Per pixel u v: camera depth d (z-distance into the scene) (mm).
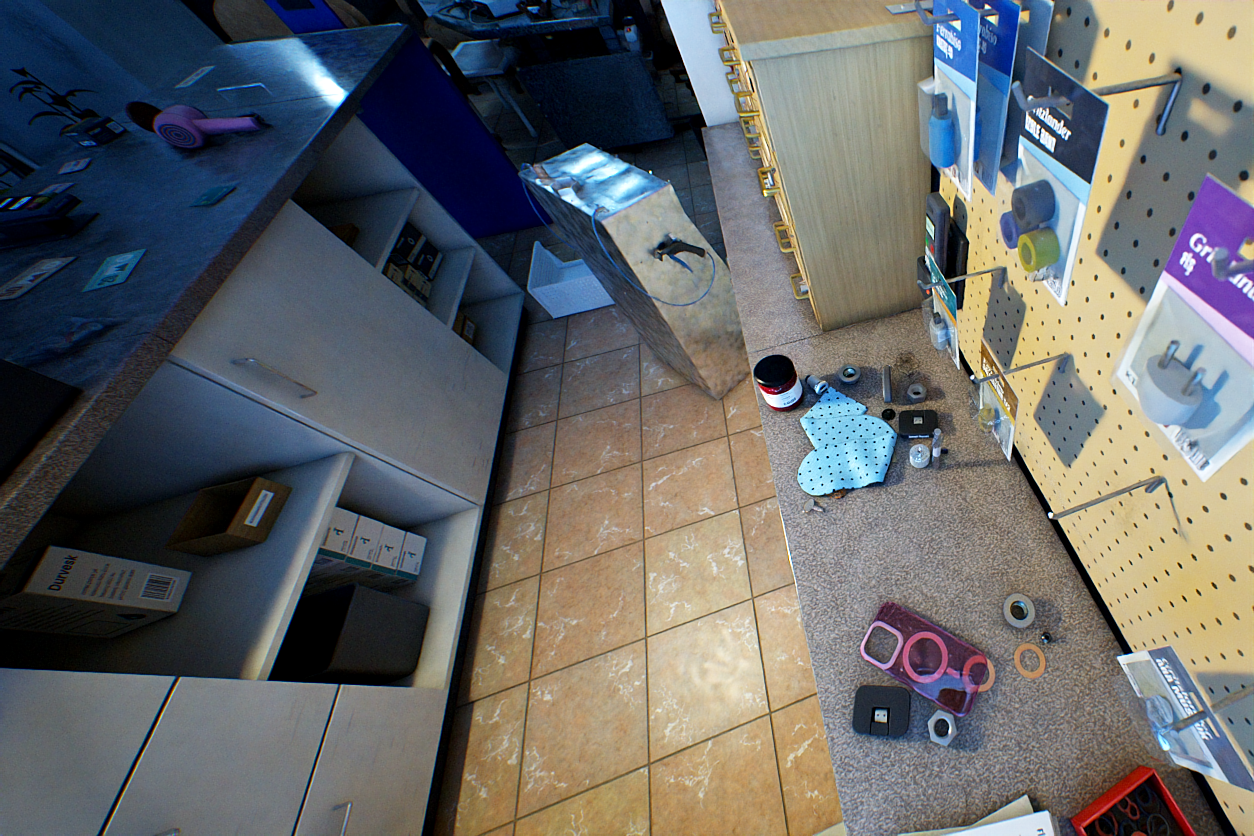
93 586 877
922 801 475
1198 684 431
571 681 1321
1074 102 239
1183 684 306
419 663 1265
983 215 567
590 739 1242
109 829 672
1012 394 432
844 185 654
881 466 679
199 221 1067
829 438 718
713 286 1601
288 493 1122
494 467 1703
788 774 1195
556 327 2154
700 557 1523
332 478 1147
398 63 1954
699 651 1362
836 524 648
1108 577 537
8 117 2594
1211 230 187
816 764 1206
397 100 2038
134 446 999
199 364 929
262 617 961
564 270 2378
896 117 606
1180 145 282
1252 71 231
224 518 1081
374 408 1260
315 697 947
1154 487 406
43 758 639
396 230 1564
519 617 1422
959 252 648
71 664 914
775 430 740
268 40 1777
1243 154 247
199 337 942
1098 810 445
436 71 2011
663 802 1165
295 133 1320
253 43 1760
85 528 1079
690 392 1923
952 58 353
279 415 1057
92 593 873
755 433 1802
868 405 766
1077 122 243
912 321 879
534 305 2243
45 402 734
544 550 1543
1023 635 563
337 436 1153
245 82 1540
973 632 566
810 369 813
